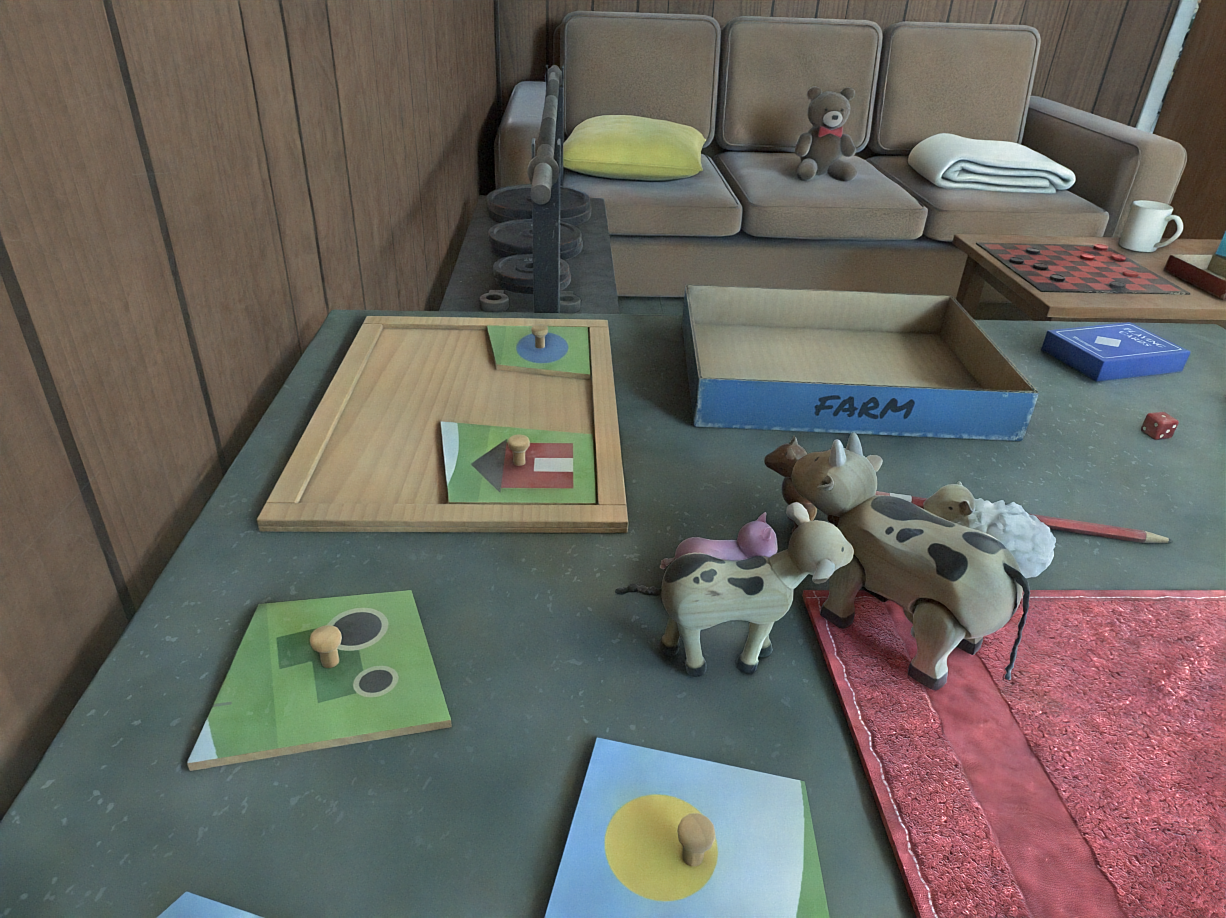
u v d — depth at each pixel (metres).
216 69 0.585
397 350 0.687
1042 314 1.605
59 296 0.406
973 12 2.809
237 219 0.625
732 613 0.369
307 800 0.333
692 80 2.625
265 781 0.339
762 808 0.330
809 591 0.444
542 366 0.658
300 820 0.325
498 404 0.613
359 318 0.752
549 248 1.215
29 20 0.382
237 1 0.621
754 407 0.589
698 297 0.743
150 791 0.334
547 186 1.024
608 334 0.717
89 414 0.432
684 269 2.351
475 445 0.552
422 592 0.440
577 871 0.305
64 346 0.410
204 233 0.568
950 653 0.408
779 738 0.366
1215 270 1.713
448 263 1.743
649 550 0.477
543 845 0.319
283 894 0.300
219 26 0.589
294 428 0.581
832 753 0.360
